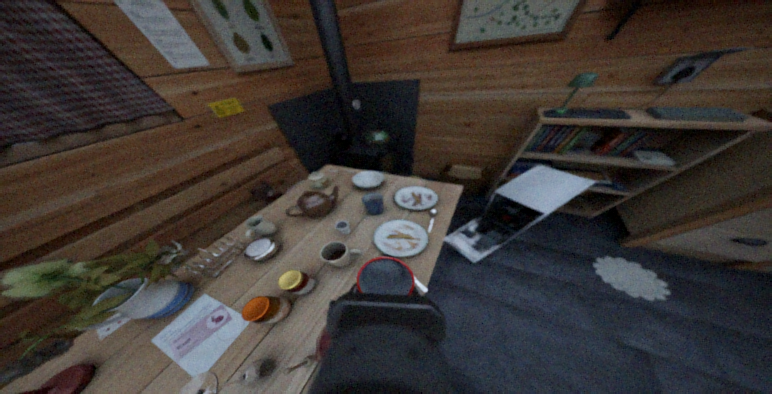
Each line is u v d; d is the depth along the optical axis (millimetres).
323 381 88
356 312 162
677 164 956
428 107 1403
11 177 508
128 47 591
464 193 1712
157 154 732
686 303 937
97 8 526
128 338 458
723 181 863
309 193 683
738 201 792
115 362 422
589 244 1240
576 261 1158
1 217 516
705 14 707
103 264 694
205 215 928
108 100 588
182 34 674
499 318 963
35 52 473
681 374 755
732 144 799
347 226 613
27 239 543
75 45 518
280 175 1232
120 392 380
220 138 894
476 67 1104
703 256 1071
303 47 1088
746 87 805
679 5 711
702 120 789
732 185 829
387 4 1019
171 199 792
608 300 980
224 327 457
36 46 474
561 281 1075
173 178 773
